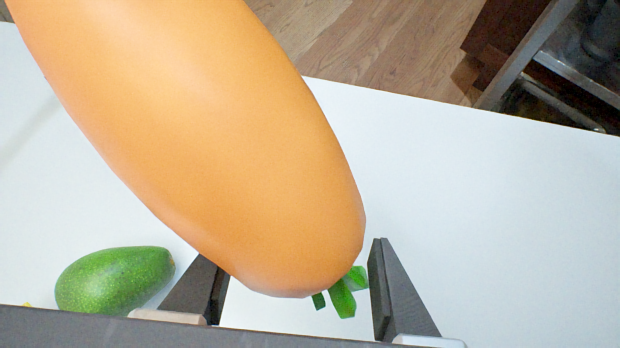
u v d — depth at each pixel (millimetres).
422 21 1490
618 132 1105
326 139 84
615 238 412
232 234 78
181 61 62
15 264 356
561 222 415
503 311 374
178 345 65
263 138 71
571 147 453
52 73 64
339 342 68
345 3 1495
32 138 406
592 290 388
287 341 67
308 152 78
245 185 73
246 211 75
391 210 405
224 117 67
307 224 82
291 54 1381
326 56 1389
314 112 82
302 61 1372
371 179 417
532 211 417
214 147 68
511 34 1164
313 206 81
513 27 1145
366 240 391
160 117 64
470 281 383
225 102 66
